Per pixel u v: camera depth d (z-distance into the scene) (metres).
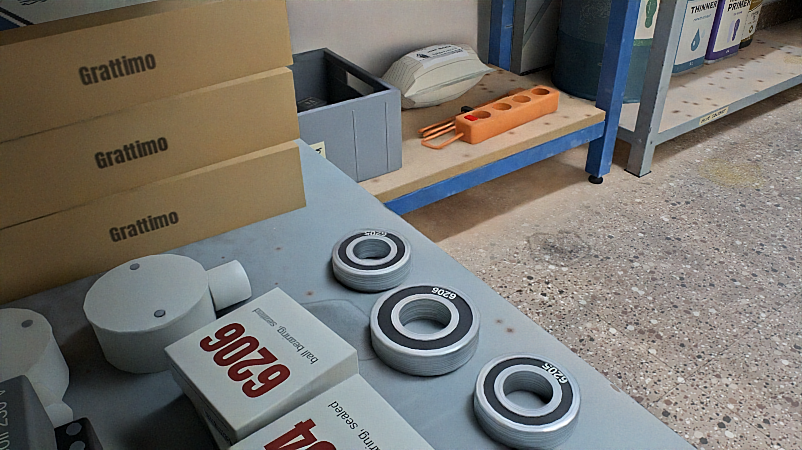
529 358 0.322
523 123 1.240
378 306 0.355
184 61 0.388
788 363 0.940
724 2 1.660
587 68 1.511
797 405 0.873
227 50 0.402
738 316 1.030
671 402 0.885
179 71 0.389
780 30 2.346
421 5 1.424
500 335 0.357
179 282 0.349
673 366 0.942
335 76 1.201
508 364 0.319
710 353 0.962
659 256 1.172
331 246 0.432
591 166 1.382
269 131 0.438
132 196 0.398
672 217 1.282
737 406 0.875
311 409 0.260
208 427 0.282
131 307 0.332
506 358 0.321
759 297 1.069
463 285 0.395
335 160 1.010
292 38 1.279
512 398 0.318
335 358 0.284
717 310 1.044
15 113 0.341
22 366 0.297
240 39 0.404
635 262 1.159
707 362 0.947
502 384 0.307
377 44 1.405
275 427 0.253
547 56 1.746
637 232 1.239
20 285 0.386
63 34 0.338
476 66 1.337
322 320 0.370
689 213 1.293
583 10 1.455
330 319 0.371
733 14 1.702
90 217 0.390
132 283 0.349
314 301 0.384
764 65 1.741
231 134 0.423
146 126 0.386
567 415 0.290
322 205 0.477
